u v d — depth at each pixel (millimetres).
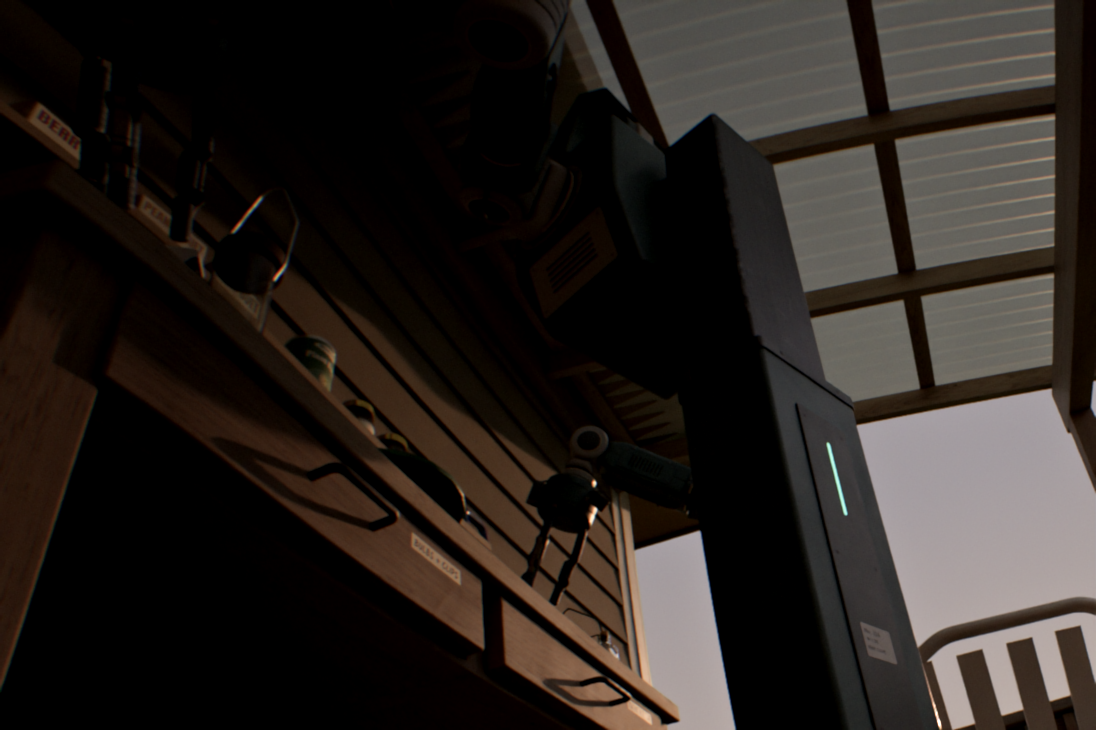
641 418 3294
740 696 733
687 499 1504
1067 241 2516
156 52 544
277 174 1425
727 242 940
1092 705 1437
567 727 1169
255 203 828
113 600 620
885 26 2016
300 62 1540
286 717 910
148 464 508
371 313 1759
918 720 775
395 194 1931
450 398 2121
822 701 691
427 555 858
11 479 385
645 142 1081
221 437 552
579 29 1842
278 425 630
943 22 2042
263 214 1361
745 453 807
